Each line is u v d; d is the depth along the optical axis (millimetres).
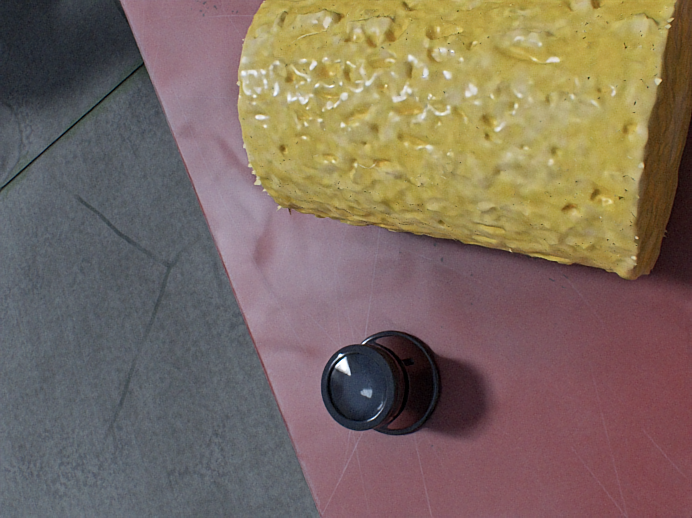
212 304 1615
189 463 1591
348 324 270
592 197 162
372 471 257
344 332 270
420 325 255
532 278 238
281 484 1466
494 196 175
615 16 155
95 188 1855
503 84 164
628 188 154
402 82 178
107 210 1823
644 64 148
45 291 1902
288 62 197
